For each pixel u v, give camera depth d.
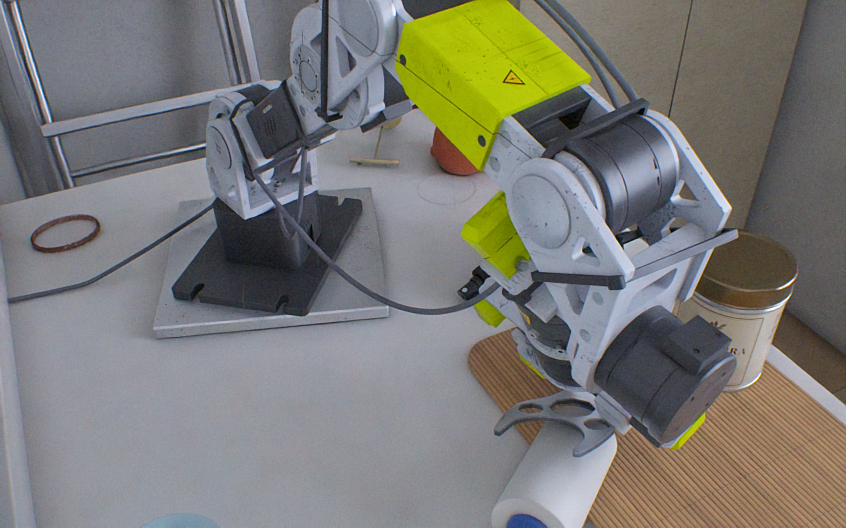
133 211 0.843
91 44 1.505
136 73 1.573
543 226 0.365
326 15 0.439
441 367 0.651
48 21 1.447
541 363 0.495
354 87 0.461
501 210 0.410
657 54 1.566
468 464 0.573
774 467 0.562
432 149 0.902
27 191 1.466
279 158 0.572
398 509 0.544
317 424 0.605
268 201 0.691
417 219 0.824
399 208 0.841
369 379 0.641
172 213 0.839
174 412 0.618
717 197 0.376
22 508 0.511
